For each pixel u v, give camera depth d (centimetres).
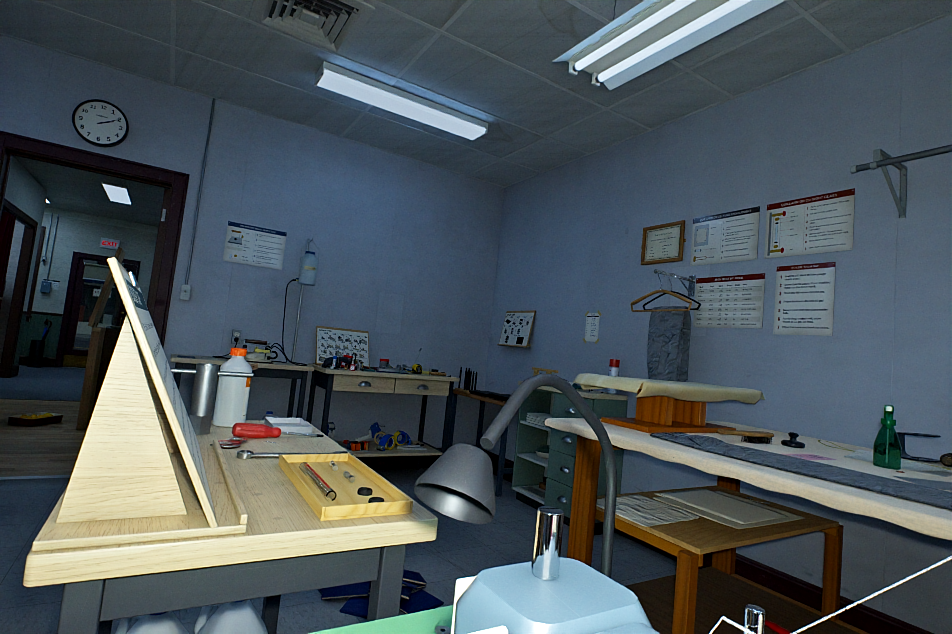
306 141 408.5
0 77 311.5
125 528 54.7
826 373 241.3
